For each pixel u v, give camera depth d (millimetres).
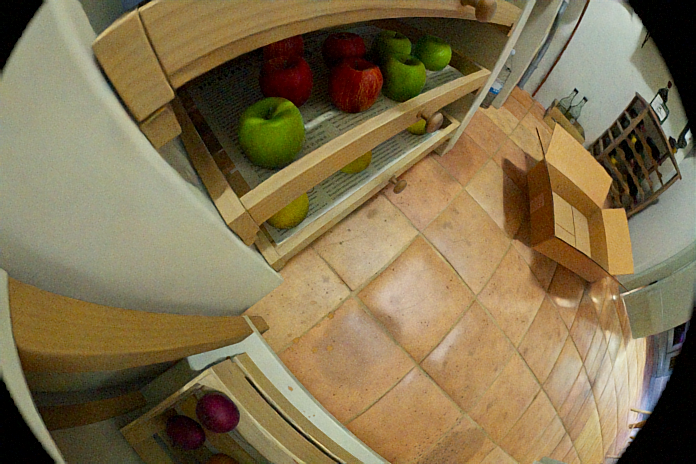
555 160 536
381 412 383
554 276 509
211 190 200
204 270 209
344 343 444
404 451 337
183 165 157
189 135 228
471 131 706
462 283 501
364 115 296
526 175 653
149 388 265
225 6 57
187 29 55
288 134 211
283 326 452
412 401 393
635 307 342
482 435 336
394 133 281
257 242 363
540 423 314
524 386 383
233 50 82
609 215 462
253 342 330
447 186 602
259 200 198
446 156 646
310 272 499
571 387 348
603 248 460
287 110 207
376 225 548
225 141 271
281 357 425
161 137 88
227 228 196
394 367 425
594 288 488
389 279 501
